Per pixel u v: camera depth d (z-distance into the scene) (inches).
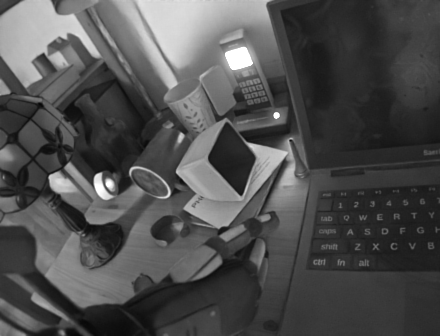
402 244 11.81
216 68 24.94
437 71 11.44
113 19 27.67
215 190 17.79
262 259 9.21
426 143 13.09
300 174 17.86
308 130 15.39
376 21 11.60
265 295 13.75
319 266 12.83
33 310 52.37
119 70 29.75
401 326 9.65
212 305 6.87
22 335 57.98
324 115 14.65
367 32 11.98
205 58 27.75
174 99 24.53
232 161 20.32
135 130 33.11
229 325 7.34
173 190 22.24
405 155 13.82
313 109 14.74
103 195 23.79
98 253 19.68
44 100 15.74
